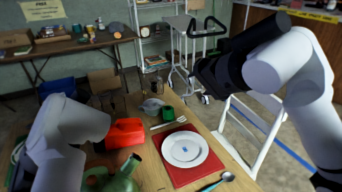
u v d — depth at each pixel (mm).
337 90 2220
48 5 2240
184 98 2455
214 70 422
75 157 303
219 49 3580
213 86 455
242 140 1835
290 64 269
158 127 938
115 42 2159
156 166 760
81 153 317
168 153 785
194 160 753
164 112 939
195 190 673
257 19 2956
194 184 692
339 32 2051
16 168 406
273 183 1466
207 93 524
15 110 2307
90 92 2649
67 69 2687
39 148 287
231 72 356
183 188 681
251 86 309
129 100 1149
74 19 2424
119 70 3030
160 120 989
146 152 820
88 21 2503
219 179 705
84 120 358
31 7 2182
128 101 1141
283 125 1987
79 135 363
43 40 2082
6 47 1999
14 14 2150
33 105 2432
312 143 319
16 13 2153
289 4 2521
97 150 768
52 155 287
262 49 290
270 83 278
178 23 2053
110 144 781
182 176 713
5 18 2134
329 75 306
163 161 772
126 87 2521
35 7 2198
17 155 801
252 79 299
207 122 2063
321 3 2607
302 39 290
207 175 714
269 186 1447
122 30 2379
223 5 3265
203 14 3185
